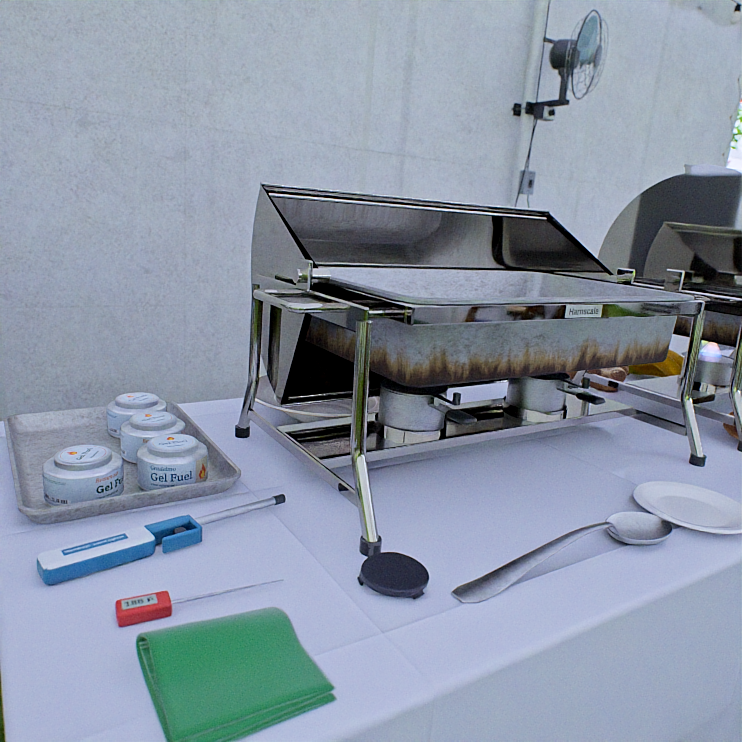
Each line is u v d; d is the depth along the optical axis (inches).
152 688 18.03
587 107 114.46
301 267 29.84
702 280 45.11
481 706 20.32
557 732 23.36
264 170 84.64
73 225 73.89
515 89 104.40
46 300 74.20
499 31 99.90
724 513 32.10
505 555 26.96
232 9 77.52
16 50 66.91
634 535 29.55
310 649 20.27
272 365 35.34
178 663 18.29
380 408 35.04
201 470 30.59
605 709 24.94
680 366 57.90
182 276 82.23
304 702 17.68
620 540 28.31
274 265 34.18
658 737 28.32
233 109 80.55
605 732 25.43
